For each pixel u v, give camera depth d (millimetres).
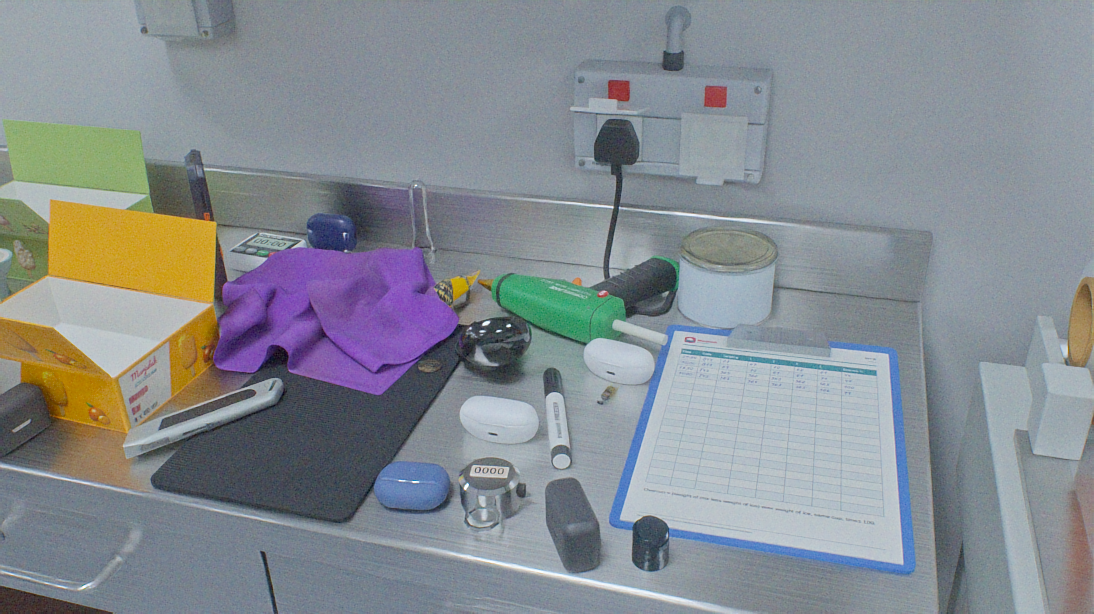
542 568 736
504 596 754
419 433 888
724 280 1007
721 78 999
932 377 1135
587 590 725
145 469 853
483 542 762
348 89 1183
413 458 856
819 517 771
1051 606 743
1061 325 1063
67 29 1262
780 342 982
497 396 936
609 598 723
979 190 1022
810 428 872
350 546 779
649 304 1085
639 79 1021
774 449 847
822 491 797
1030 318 1069
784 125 1050
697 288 1027
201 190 1050
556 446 839
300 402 928
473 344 919
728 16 1015
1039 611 754
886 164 1038
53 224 1042
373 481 823
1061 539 805
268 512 799
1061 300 1050
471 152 1174
